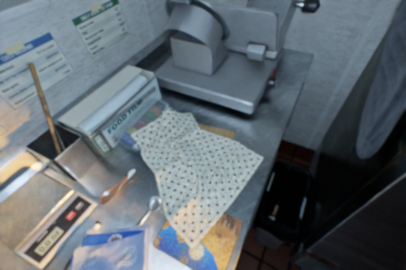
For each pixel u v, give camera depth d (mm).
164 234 576
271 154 722
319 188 1038
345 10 955
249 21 729
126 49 963
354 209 587
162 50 1107
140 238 565
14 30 610
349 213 610
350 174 694
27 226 565
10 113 662
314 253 886
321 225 821
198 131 765
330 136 1222
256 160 705
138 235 571
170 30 876
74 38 752
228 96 807
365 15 938
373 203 523
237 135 782
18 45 626
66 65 756
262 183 657
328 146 1177
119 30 899
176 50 892
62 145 688
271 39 776
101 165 729
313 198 1090
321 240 784
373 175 539
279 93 917
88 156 697
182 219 593
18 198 616
